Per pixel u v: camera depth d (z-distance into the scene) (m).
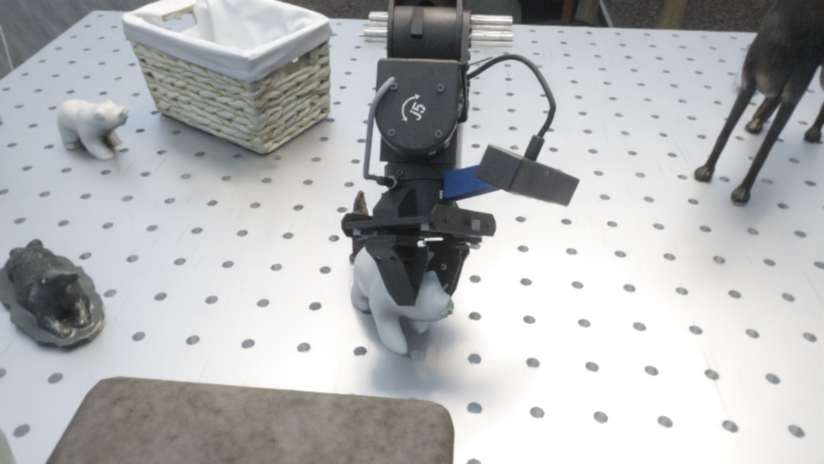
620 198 0.761
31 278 0.591
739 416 0.522
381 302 0.552
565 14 2.388
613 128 0.893
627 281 0.648
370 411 0.115
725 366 0.563
